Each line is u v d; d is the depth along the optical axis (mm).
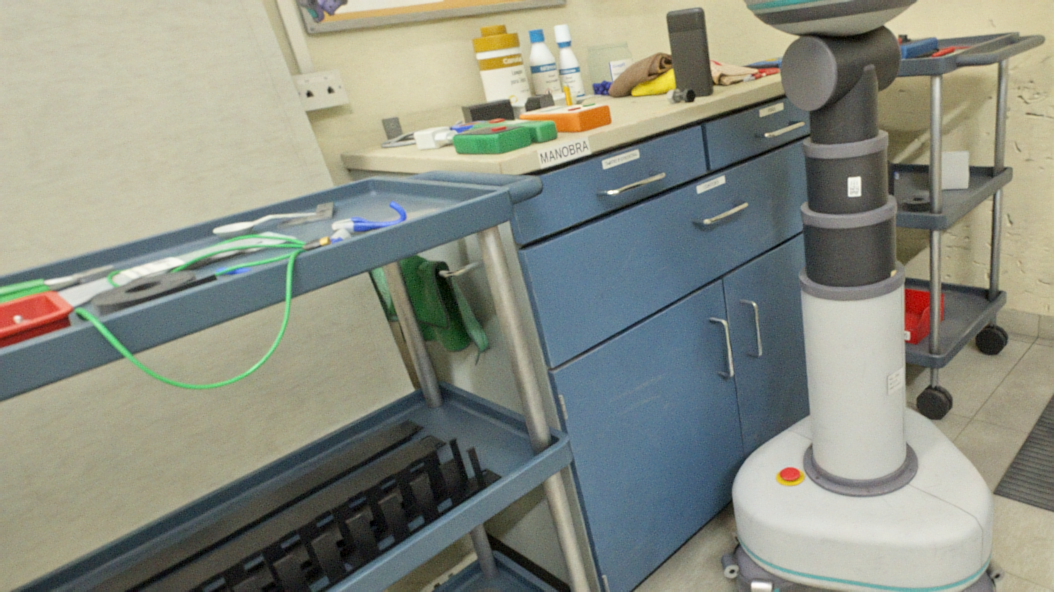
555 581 1337
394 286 976
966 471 1123
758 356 1358
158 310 537
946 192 1725
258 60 971
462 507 781
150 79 886
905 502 1074
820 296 1004
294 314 1022
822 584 1092
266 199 988
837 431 1087
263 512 849
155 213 898
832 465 1122
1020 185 1899
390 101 1245
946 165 1721
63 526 850
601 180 1027
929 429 1241
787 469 1174
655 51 1698
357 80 1198
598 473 1127
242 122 961
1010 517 1379
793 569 1101
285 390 1020
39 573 837
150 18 883
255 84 970
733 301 1318
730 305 1313
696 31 1178
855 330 1003
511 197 799
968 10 1816
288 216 851
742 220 1296
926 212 1600
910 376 1921
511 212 760
